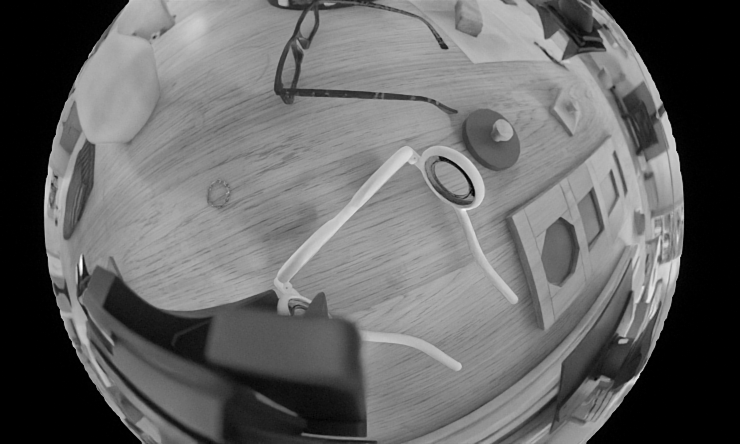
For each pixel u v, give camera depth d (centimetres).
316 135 18.9
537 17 26.5
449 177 19.1
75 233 14.6
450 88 20.3
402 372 16.7
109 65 5.5
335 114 19.2
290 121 18.9
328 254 17.7
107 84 7.1
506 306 17.9
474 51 21.5
